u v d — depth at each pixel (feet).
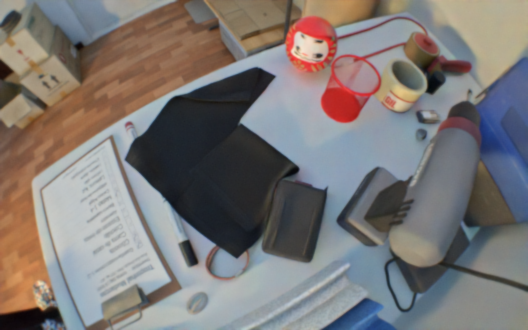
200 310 0.995
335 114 1.400
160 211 1.176
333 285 1.026
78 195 1.163
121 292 0.984
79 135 3.965
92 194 1.172
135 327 0.935
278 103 1.431
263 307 0.972
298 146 1.332
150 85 4.404
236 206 1.189
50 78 3.709
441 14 1.751
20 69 3.096
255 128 1.365
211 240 1.107
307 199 1.062
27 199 3.400
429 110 1.413
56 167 1.233
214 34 4.963
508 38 1.247
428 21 1.942
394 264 1.100
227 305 1.019
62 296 0.942
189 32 5.000
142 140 1.278
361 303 0.981
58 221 1.094
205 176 1.239
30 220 3.252
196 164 1.269
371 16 2.174
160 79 4.460
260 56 1.573
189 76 4.486
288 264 1.104
